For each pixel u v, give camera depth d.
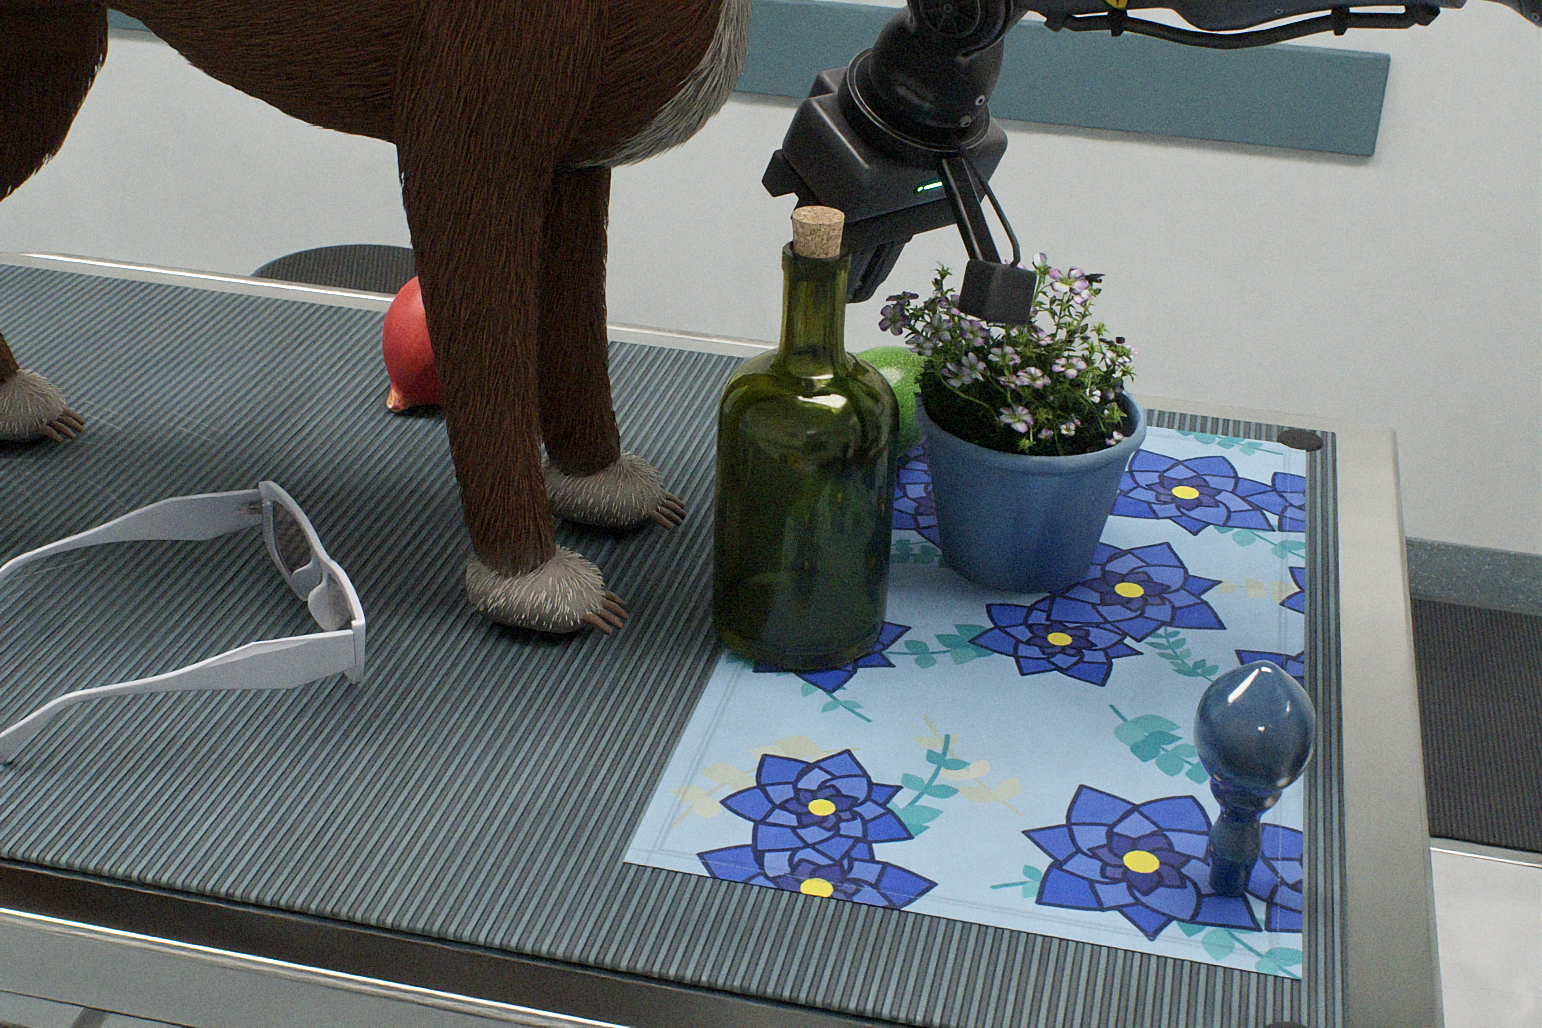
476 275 0.866
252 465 1.088
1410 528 2.648
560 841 0.814
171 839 0.807
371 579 0.988
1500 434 2.566
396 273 2.572
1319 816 0.846
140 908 0.776
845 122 0.928
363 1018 0.751
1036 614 0.979
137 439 1.110
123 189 2.854
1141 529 1.058
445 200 0.852
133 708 0.885
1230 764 0.754
